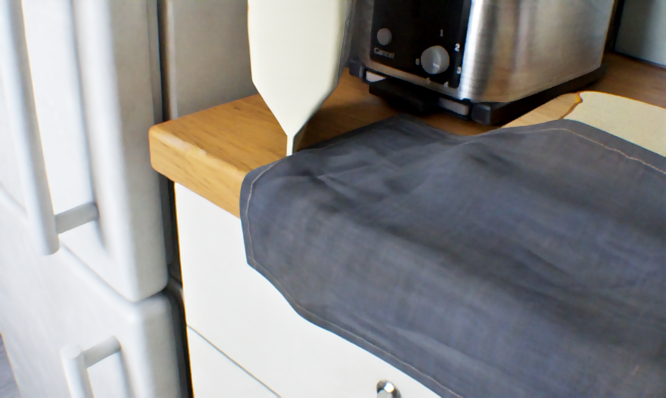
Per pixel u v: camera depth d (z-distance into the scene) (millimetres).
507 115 496
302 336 448
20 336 918
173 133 449
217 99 538
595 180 363
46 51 499
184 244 523
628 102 442
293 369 471
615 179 359
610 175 361
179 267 586
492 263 319
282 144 442
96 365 682
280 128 468
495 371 299
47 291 720
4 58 415
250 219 397
